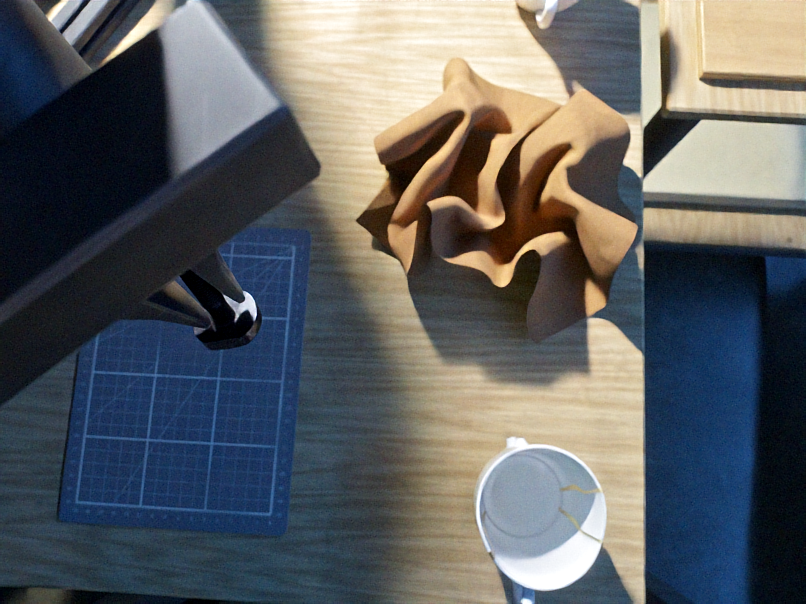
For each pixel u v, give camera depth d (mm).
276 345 512
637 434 500
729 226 1104
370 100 549
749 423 1280
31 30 168
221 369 509
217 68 108
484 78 551
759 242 1099
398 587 483
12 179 108
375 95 550
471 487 494
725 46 540
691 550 1241
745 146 1075
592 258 474
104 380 509
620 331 513
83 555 489
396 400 506
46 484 499
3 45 161
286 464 496
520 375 508
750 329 1312
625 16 559
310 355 513
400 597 482
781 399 1287
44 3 565
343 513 492
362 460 499
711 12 546
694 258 1338
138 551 490
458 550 487
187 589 485
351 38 559
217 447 499
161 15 565
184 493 493
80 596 1241
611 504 491
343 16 562
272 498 492
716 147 1076
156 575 486
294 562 487
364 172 538
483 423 502
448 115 466
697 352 1305
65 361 515
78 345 125
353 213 532
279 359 510
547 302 496
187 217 112
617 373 508
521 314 516
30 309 106
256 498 492
